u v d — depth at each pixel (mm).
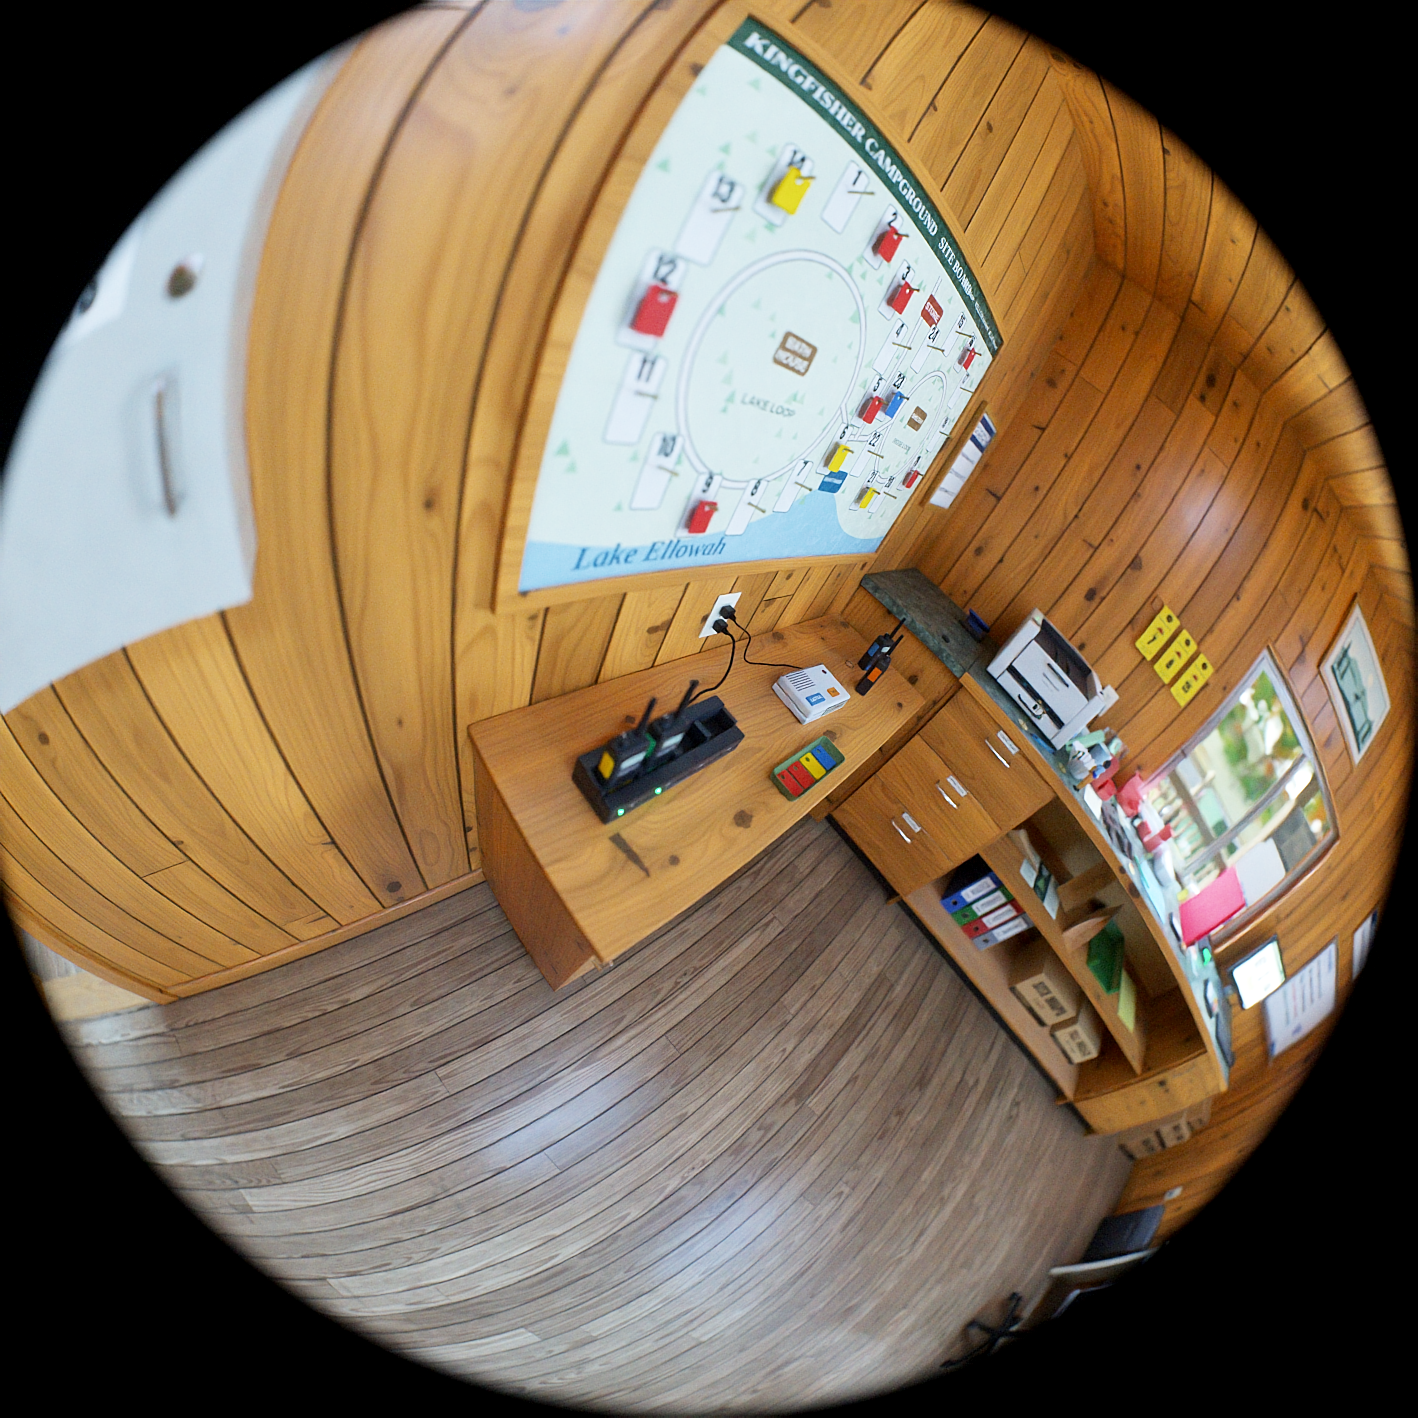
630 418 445
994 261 512
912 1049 1179
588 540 549
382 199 128
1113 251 506
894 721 1141
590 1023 993
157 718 238
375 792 612
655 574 678
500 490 426
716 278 350
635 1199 635
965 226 409
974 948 1466
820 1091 1010
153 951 299
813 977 1310
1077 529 1189
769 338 456
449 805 793
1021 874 1293
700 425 514
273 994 619
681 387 450
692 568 731
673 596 793
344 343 207
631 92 133
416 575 426
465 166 143
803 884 1570
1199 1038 518
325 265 143
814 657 1196
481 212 189
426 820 773
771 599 1062
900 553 1464
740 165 236
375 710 509
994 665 1231
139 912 259
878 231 367
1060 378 1023
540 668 696
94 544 78
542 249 248
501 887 946
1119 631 1155
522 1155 646
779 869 1582
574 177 199
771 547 853
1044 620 1279
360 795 589
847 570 1247
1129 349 749
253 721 361
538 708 745
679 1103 894
